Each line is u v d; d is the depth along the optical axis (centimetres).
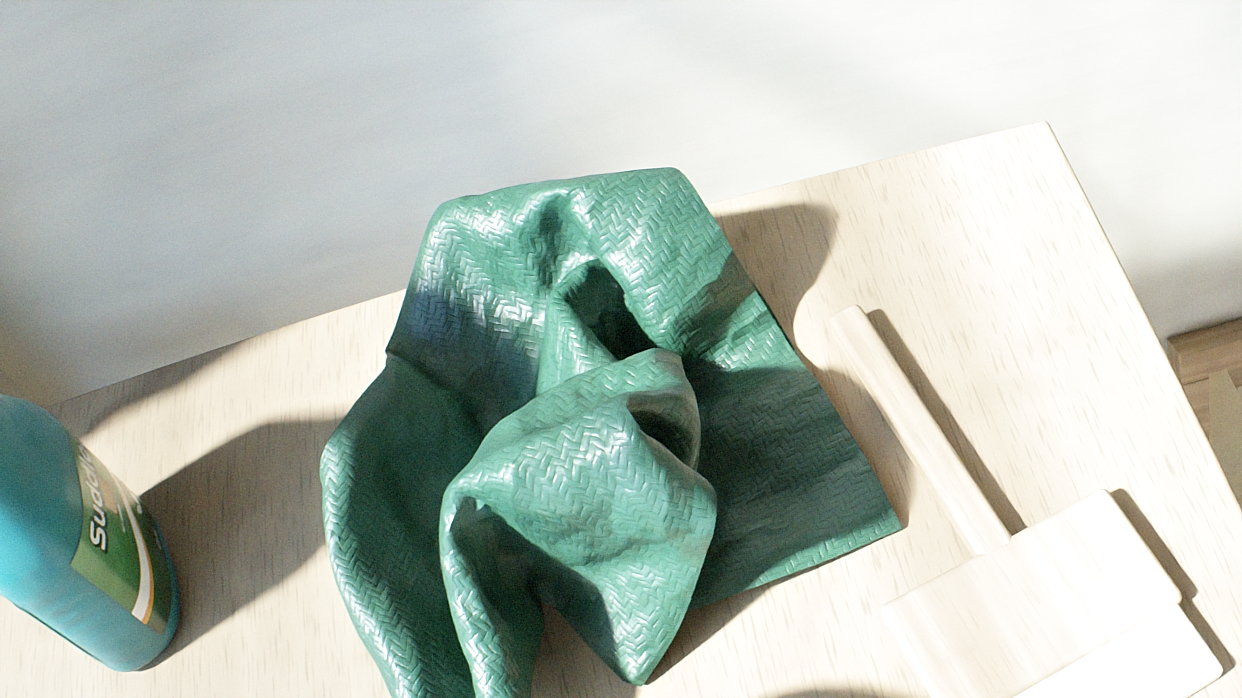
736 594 40.7
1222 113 66.9
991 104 60.5
